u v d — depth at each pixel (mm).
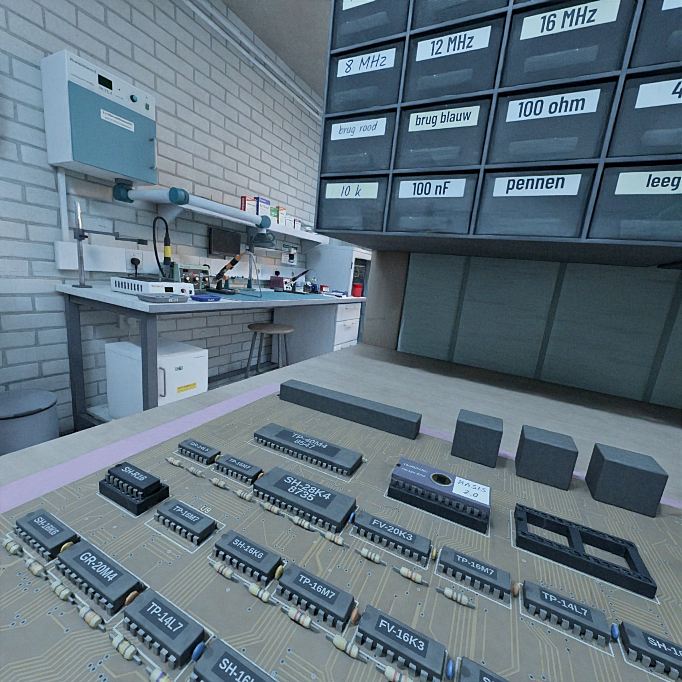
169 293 1348
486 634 81
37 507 106
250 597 84
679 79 186
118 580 81
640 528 126
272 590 87
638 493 133
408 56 254
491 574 94
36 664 66
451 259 402
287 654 73
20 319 1385
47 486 121
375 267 449
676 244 195
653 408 308
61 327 1518
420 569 98
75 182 1462
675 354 317
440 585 93
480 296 393
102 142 1342
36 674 65
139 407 1413
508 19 219
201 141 1953
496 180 235
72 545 89
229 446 152
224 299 1556
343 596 83
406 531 107
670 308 315
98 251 1552
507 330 384
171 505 107
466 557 99
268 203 2249
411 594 89
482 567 96
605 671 76
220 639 72
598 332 344
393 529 107
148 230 1778
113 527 101
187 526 100
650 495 132
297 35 2119
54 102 1278
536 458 148
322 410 199
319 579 87
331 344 2494
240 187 2270
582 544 108
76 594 80
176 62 1745
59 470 130
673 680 75
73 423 1633
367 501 125
